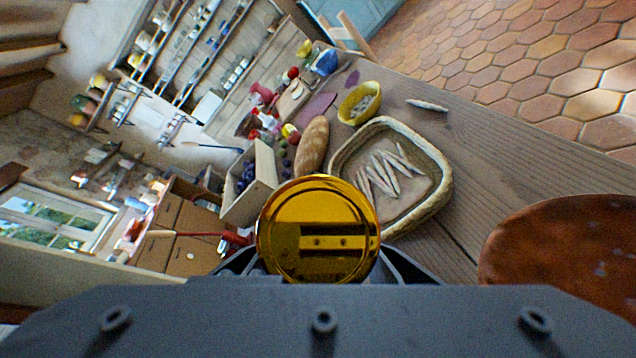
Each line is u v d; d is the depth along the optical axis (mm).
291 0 2855
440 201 413
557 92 1070
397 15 2648
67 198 2591
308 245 89
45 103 2906
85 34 2616
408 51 2119
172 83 3063
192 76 2897
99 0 2483
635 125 835
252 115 1484
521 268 218
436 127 521
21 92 2611
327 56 1148
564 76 1082
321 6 2504
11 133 2562
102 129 3216
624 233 185
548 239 215
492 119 437
